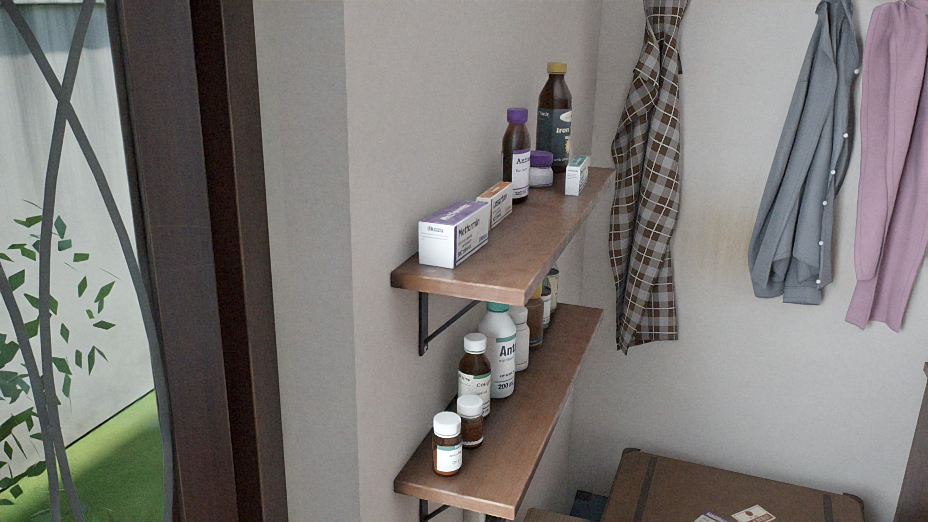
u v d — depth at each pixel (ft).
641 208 6.685
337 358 2.739
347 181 2.506
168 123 2.262
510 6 3.986
